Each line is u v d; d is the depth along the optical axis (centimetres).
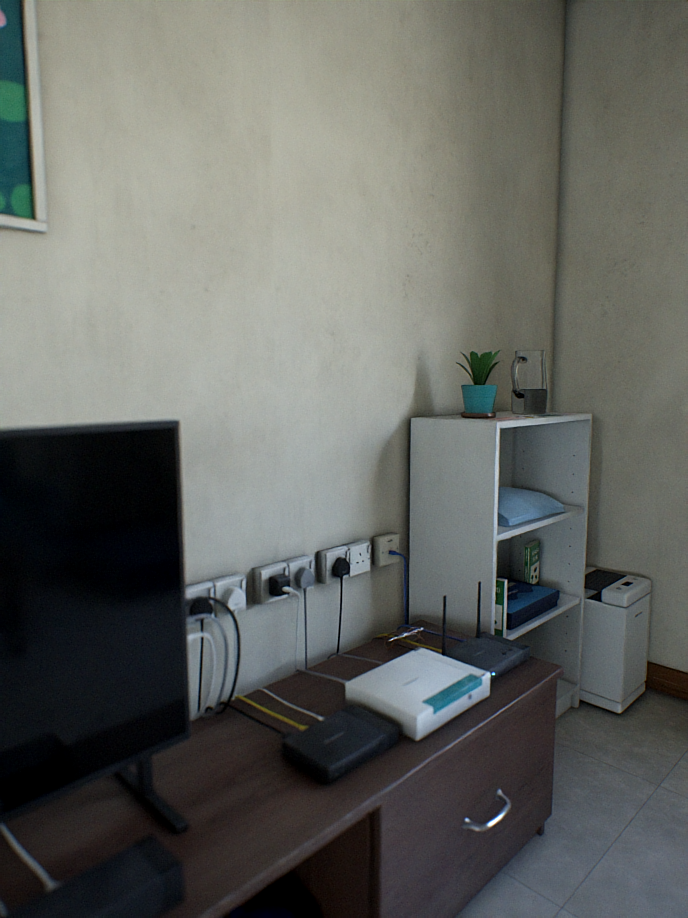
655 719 218.9
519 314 236.0
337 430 174.0
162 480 104.1
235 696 142.6
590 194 241.0
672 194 221.1
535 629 235.2
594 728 213.3
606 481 246.6
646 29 222.2
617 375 240.0
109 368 127.1
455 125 199.3
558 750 200.8
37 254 115.8
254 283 150.3
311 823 101.7
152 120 129.1
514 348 235.6
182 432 140.1
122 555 100.3
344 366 173.8
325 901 123.2
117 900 79.6
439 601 191.9
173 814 102.1
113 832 99.8
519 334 237.2
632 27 225.4
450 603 189.0
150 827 100.9
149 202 130.1
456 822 129.6
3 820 90.9
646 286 229.9
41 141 113.2
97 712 99.6
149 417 134.2
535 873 150.8
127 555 100.9
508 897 143.8
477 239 212.9
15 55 109.8
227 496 150.0
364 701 133.4
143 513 102.2
